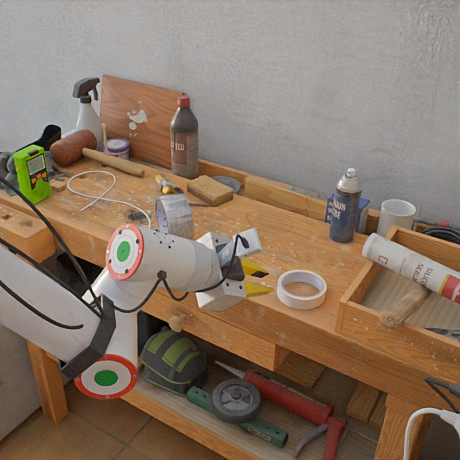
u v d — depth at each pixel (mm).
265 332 1075
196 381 1440
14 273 638
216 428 1353
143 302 746
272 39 1340
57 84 1824
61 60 1762
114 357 689
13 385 1760
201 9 1407
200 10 1409
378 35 1201
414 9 1137
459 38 1117
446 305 1038
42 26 1740
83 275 670
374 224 1310
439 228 1237
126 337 728
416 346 900
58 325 611
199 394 1403
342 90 1300
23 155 1283
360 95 1282
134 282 766
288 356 1540
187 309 1178
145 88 1605
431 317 1008
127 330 741
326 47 1275
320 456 1291
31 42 1800
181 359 1396
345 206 1168
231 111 1500
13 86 1947
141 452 1748
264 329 1073
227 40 1405
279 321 1041
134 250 745
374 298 1052
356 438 1335
